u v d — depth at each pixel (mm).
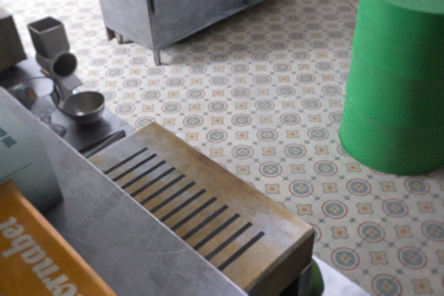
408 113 2241
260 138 2750
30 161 450
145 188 764
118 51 3560
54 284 350
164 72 3317
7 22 1575
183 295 409
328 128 2792
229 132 2802
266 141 2728
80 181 518
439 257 2100
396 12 1995
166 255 441
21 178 451
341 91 3062
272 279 659
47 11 4122
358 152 2546
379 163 2485
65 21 3965
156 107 3016
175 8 3197
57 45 1367
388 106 2264
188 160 810
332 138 2724
